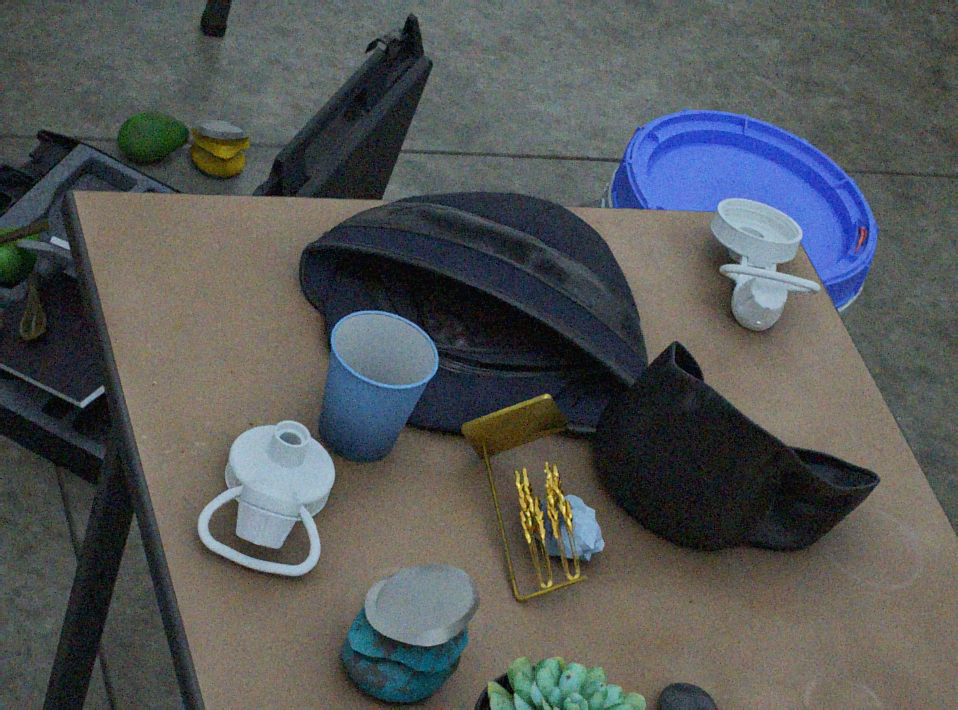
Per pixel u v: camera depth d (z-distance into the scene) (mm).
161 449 1604
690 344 1840
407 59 2596
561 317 1714
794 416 1813
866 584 1702
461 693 1524
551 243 1732
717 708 1562
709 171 2839
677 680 1584
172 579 1524
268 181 2344
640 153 2788
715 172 2841
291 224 1809
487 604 1586
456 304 1785
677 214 1955
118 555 1847
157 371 1656
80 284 1717
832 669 1632
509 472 1682
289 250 1787
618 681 1569
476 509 1647
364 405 1605
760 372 1839
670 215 1951
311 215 1823
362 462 1648
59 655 1932
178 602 1512
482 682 1536
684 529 1655
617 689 1417
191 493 1583
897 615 1688
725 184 2826
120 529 1827
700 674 1594
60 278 2628
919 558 1738
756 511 1678
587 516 1625
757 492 1631
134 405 1626
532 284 1718
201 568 1538
